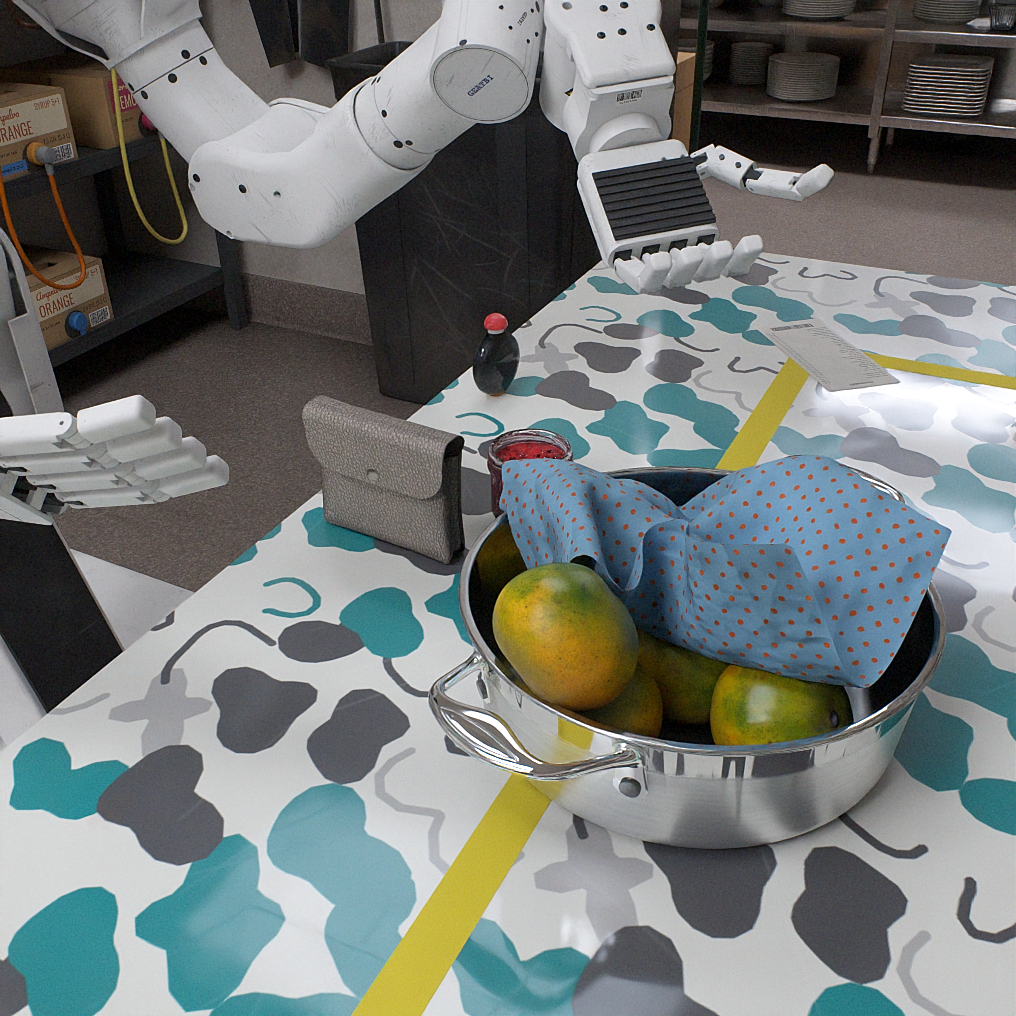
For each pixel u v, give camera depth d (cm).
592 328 117.5
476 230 227.4
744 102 426.8
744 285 127.6
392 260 241.2
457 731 52.5
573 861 57.2
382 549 82.3
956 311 119.8
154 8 91.9
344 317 290.8
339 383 270.6
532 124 209.3
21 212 283.1
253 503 223.1
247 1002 50.7
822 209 384.2
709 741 64.1
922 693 67.7
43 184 235.7
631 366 109.1
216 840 58.8
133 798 61.5
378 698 68.2
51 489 50.6
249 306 304.9
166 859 57.8
